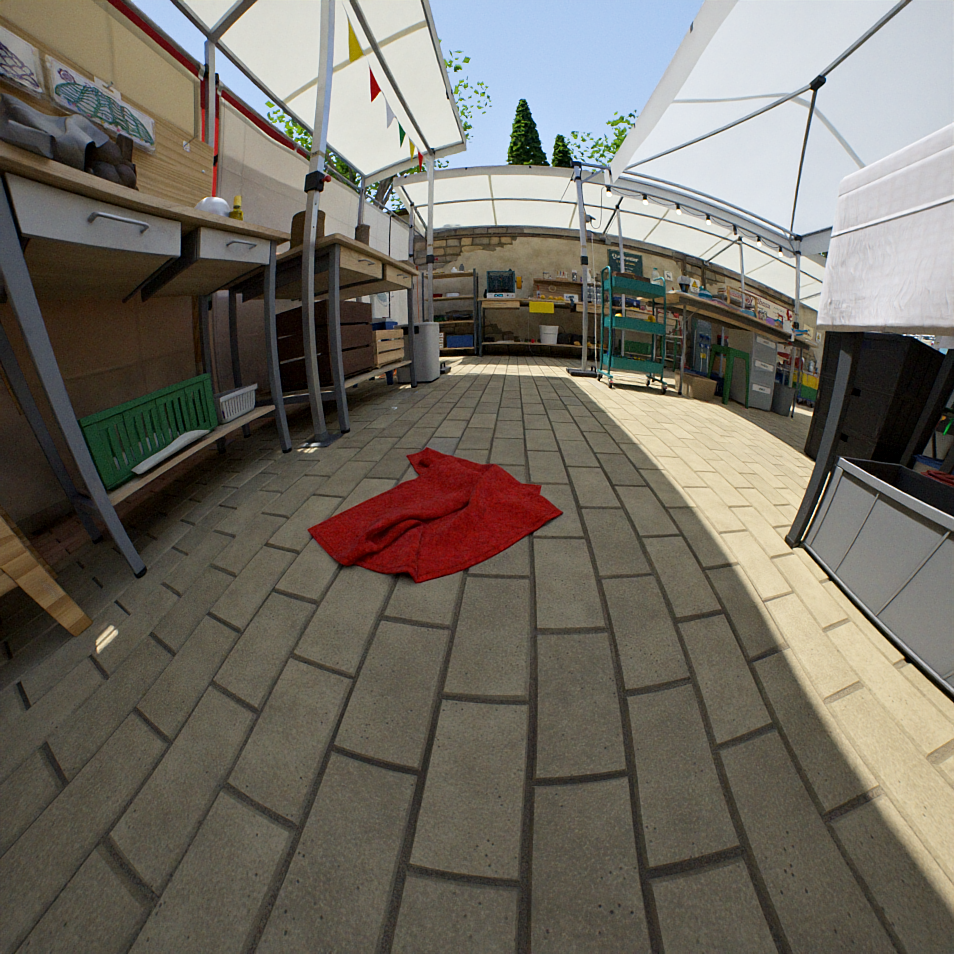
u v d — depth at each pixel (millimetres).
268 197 863
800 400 3310
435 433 1036
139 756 92
